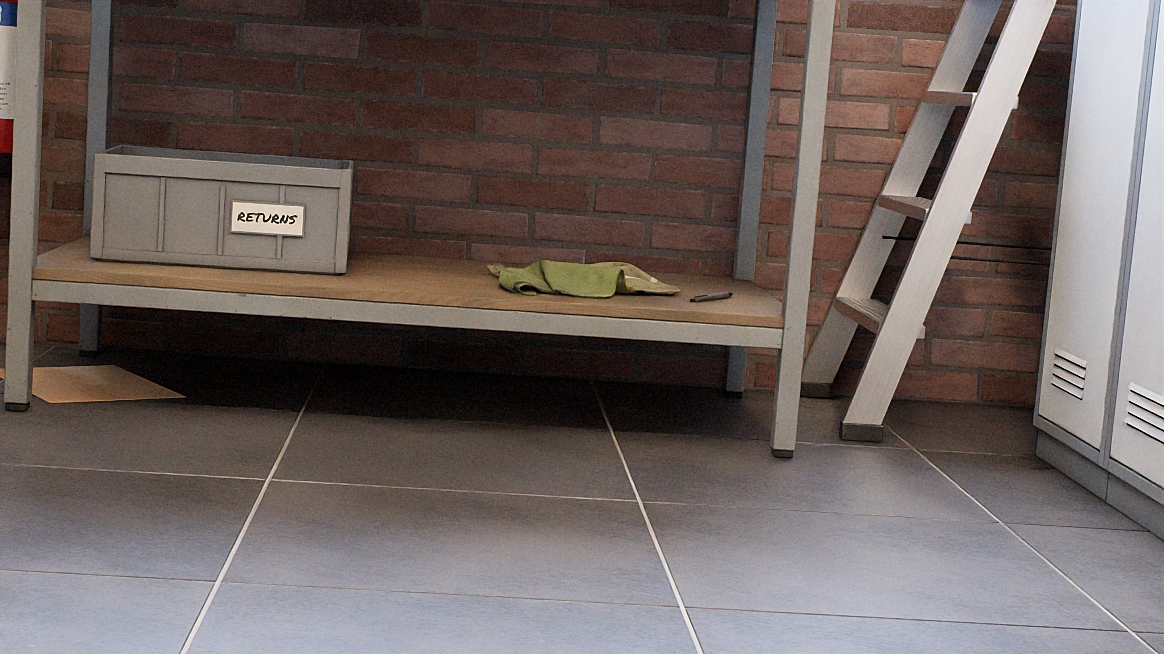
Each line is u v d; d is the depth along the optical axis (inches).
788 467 110.25
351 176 115.09
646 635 74.30
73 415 109.85
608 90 134.56
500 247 135.55
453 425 115.57
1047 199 137.63
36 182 108.28
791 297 111.51
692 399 131.97
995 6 131.89
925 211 120.29
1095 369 108.94
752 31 134.63
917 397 139.00
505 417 119.61
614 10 133.92
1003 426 130.35
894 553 91.00
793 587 83.26
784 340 111.83
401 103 133.77
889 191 133.99
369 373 132.83
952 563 89.87
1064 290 115.39
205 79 132.67
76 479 93.72
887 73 135.65
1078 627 80.21
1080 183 113.72
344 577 79.46
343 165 125.89
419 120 133.98
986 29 132.16
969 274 138.06
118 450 101.23
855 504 101.44
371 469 101.17
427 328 136.03
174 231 114.45
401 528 88.66
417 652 69.95
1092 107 112.45
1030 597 84.61
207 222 114.60
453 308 110.47
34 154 107.69
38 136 108.02
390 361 136.20
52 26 131.59
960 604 82.51
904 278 119.72
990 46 135.82
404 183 134.57
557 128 134.73
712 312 111.57
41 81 107.87
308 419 114.03
